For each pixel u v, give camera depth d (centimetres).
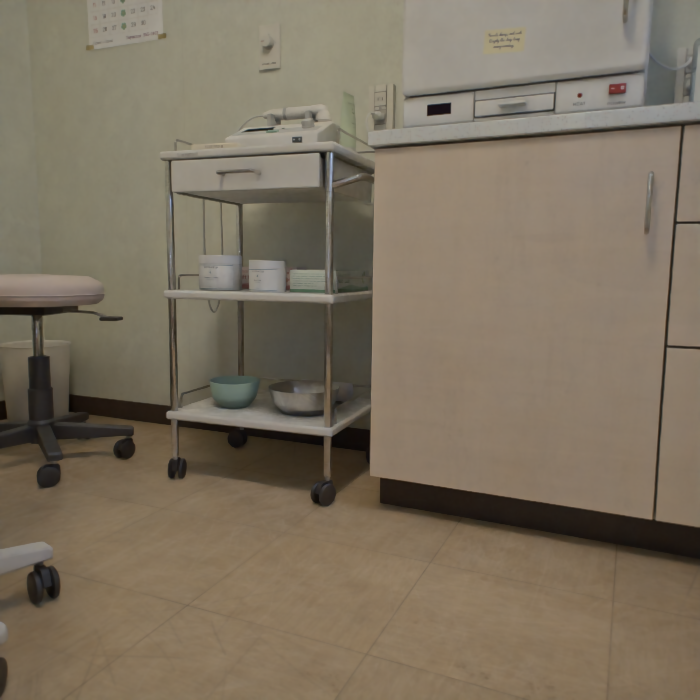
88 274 222.1
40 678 83.2
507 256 120.8
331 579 109.3
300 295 140.0
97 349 224.1
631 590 107.3
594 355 116.4
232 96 191.5
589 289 115.6
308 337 189.7
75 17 212.2
